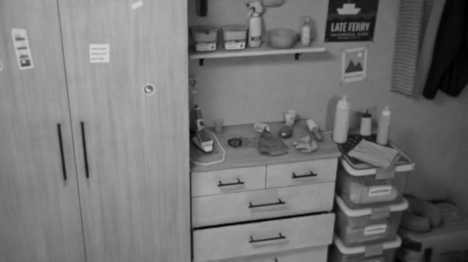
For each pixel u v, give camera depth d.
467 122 3.543
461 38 3.143
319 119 3.327
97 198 2.525
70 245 2.593
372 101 3.362
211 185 2.816
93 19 2.195
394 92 3.373
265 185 2.902
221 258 2.972
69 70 2.256
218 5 2.899
